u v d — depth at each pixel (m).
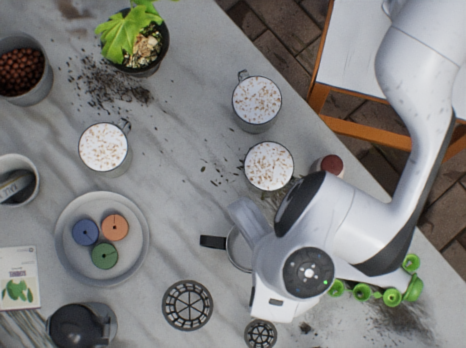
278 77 1.746
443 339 1.689
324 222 1.253
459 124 2.614
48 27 1.750
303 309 1.441
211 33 1.754
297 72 2.619
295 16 2.641
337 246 1.285
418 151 1.280
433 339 1.689
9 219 1.702
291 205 1.276
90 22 1.753
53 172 1.715
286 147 1.729
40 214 1.704
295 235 1.251
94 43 1.748
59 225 1.687
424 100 1.239
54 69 1.740
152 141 1.726
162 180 1.717
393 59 1.233
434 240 2.566
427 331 1.689
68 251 1.694
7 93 1.711
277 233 1.294
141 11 1.406
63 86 1.736
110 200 1.707
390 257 1.280
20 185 1.670
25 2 1.756
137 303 1.687
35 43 1.658
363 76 1.949
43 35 1.748
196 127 1.731
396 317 1.693
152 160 1.721
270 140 1.730
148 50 1.626
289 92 1.743
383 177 2.584
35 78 1.706
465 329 1.692
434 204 2.580
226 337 1.682
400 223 1.286
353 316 1.691
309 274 1.230
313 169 1.677
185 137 1.728
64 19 1.753
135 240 1.699
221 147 1.727
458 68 1.249
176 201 1.712
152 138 1.727
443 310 1.696
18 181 1.672
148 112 1.733
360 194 1.293
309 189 1.272
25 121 1.726
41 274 1.690
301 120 1.736
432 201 2.583
